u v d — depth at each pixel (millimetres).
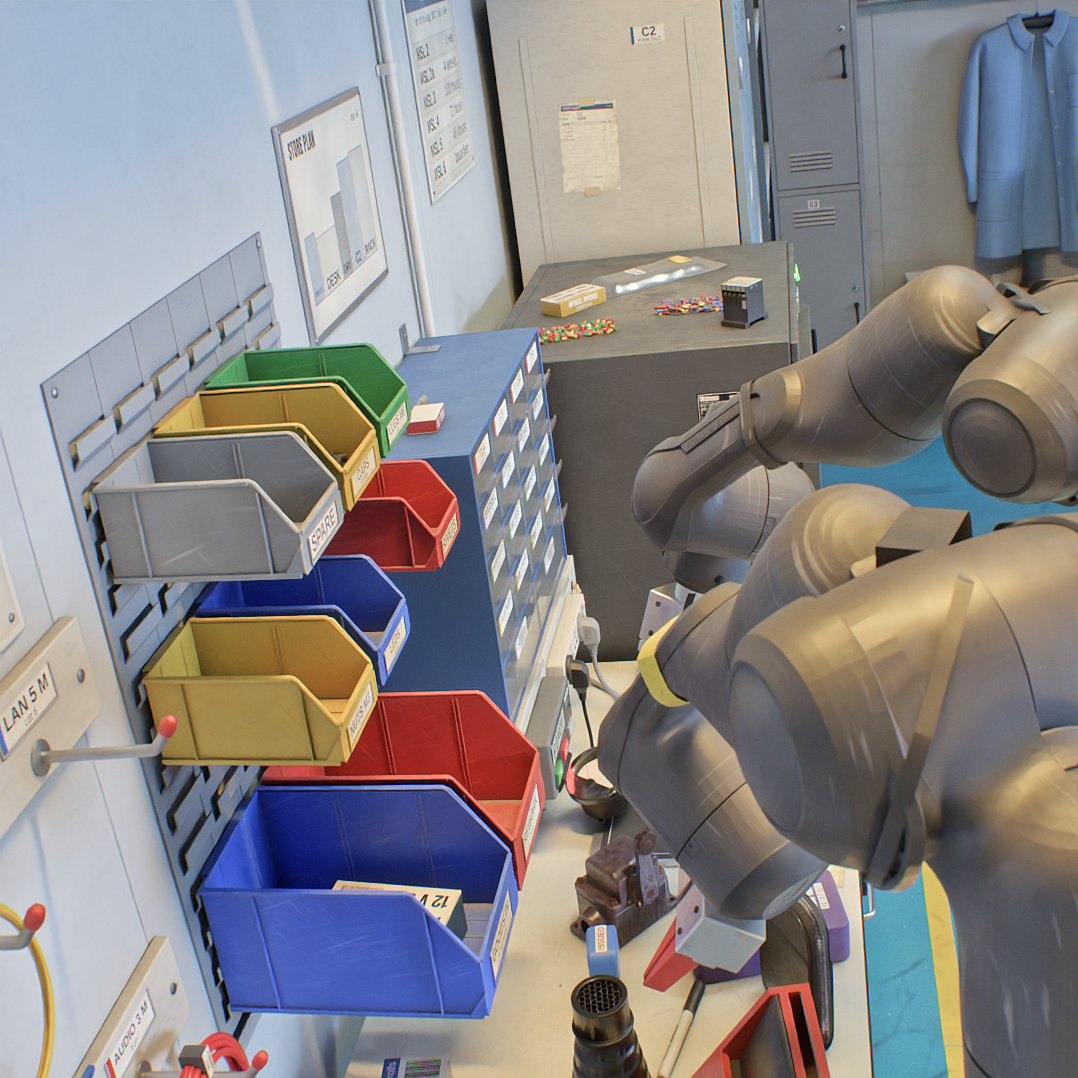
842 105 4711
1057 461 918
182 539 1012
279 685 1049
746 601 707
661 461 1278
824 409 1116
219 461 1085
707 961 1100
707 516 1267
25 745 895
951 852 548
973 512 4526
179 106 1205
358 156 1684
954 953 2715
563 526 2040
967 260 5287
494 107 2502
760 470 1298
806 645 554
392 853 1268
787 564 665
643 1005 1428
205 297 1237
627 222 2453
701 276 2251
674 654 837
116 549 1025
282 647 1143
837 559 652
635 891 1503
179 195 1198
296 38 1505
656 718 921
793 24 4632
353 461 1115
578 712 1974
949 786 540
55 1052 926
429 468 1427
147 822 1081
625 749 965
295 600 1255
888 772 535
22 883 903
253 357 1290
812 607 572
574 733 1925
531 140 2422
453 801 1234
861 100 5121
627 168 2415
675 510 1257
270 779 1278
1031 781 540
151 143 1149
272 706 1057
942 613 557
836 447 1127
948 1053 2484
